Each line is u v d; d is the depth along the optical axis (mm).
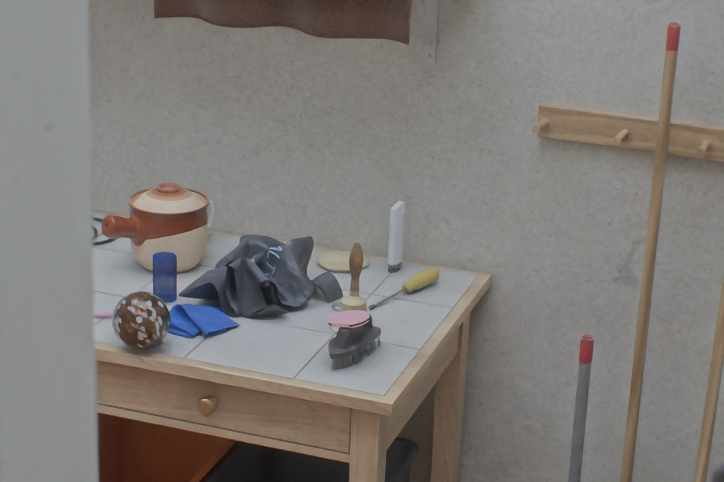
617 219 3194
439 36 3189
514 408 3395
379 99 3270
